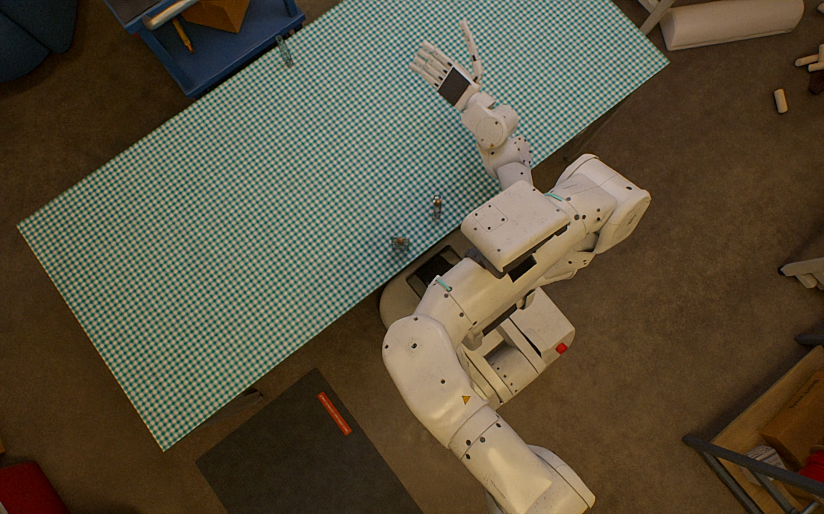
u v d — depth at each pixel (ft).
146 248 3.946
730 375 6.007
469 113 3.321
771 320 6.123
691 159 6.507
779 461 5.333
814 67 6.616
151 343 3.810
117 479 5.837
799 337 6.014
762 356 6.045
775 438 5.322
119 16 3.781
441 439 2.039
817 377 5.584
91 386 6.031
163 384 3.754
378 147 4.087
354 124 4.125
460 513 5.746
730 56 6.771
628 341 6.088
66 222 3.989
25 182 6.508
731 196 6.413
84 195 4.029
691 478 5.799
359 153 4.079
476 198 4.003
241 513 5.745
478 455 1.935
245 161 4.073
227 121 4.137
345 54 4.242
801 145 6.533
